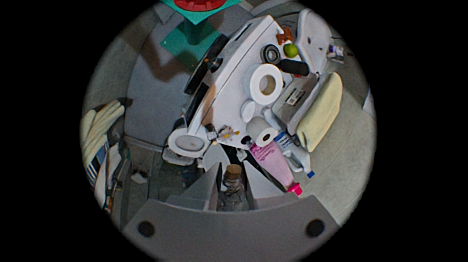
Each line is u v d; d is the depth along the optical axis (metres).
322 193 0.304
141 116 0.938
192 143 1.119
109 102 0.420
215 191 0.067
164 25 0.444
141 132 1.047
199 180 0.068
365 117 0.160
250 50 0.260
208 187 0.060
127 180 0.916
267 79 0.345
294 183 0.320
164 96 0.943
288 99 0.368
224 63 0.287
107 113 0.361
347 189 0.181
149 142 1.179
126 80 0.579
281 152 0.437
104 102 0.343
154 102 0.928
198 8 0.139
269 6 0.344
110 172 0.419
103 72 0.194
